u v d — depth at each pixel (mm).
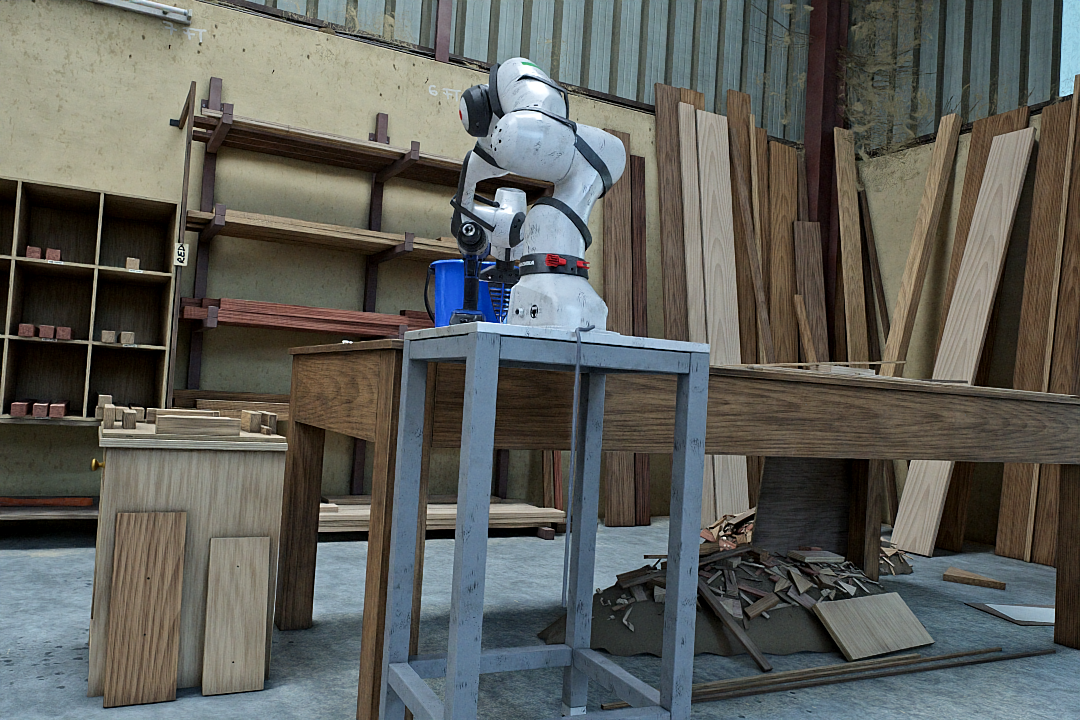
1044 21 4906
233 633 1916
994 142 4923
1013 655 2563
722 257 5212
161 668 1830
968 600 3352
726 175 5340
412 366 1559
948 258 5238
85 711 1751
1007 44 5101
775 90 5804
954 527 4584
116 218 3829
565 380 1828
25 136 3672
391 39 4534
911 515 4476
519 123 1431
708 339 5056
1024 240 4814
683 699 1387
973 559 4346
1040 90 4898
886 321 5581
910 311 5023
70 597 2603
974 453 2459
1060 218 4531
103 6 3814
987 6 5237
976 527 4948
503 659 1633
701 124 5310
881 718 1992
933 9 5586
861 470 3516
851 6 6146
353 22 4465
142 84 3887
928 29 5607
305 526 2424
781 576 2636
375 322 3960
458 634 1225
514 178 4262
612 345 1359
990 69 5190
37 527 3661
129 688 1796
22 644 2143
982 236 4751
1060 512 2789
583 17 5097
